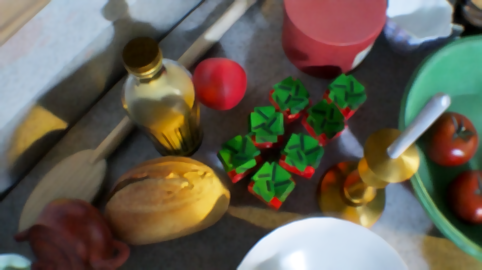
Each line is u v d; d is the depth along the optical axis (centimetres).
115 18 49.4
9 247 48.6
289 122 51.6
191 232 44.1
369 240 41.6
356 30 48.4
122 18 50.5
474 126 51.9
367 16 49.2
